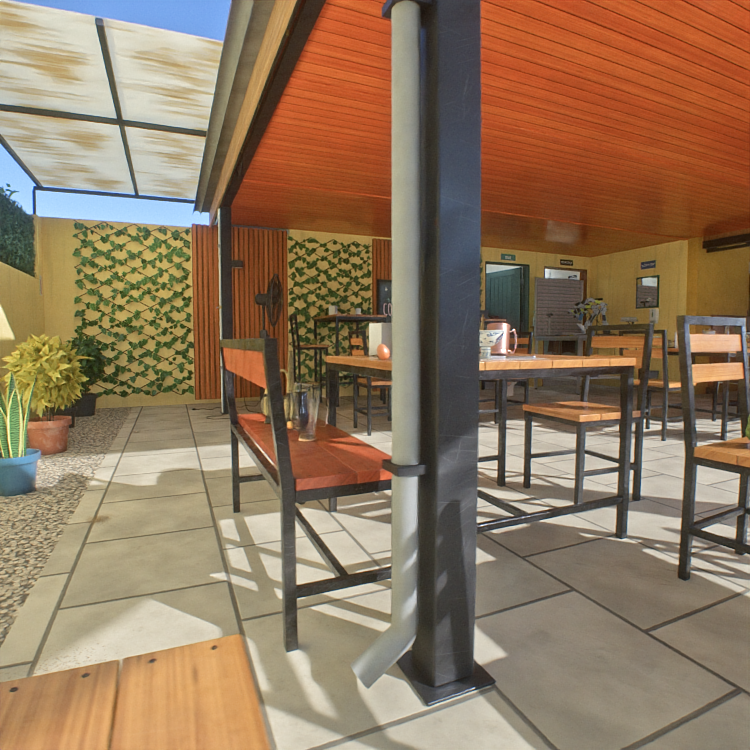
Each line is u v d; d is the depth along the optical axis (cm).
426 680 107.3
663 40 224.2
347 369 191.3
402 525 103.6
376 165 399.2
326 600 143.2
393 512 105.2
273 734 92.7
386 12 100.0
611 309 804.8
